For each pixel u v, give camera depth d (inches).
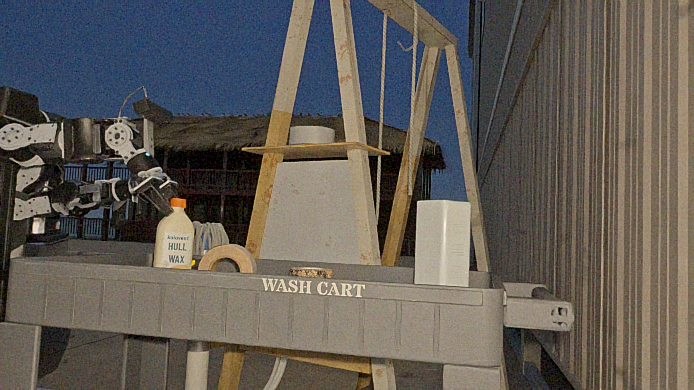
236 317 36.10
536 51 145.07
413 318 33.56
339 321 34.56
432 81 95.57
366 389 87.81
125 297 38.02
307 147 59.44
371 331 34.06
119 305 38.07
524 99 171.09
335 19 61.94
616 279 63.05
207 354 62.73
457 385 32.76
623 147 63.18
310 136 58.84
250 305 35.95
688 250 44.50
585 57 83.12
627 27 63.40
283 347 35.30
